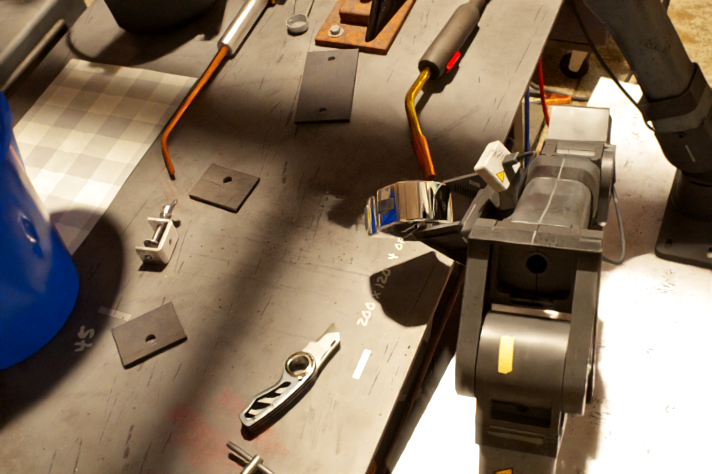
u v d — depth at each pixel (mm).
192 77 1409
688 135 1020
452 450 983
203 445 1014
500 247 634
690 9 2605
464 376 615
